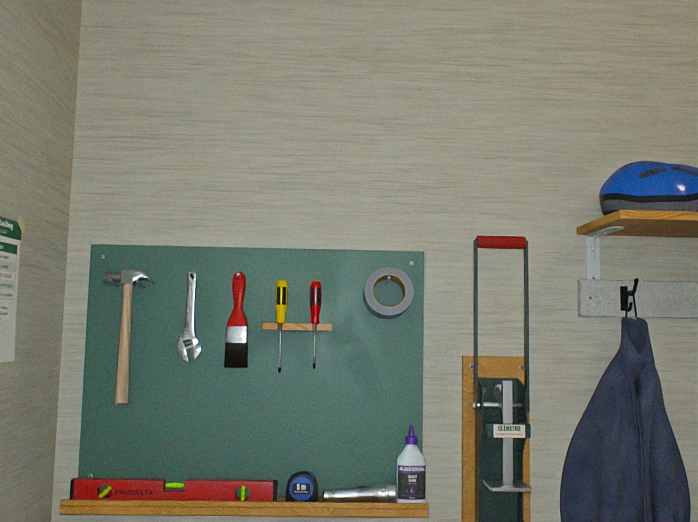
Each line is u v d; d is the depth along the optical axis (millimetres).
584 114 1711
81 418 1580
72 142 1650
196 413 1590
